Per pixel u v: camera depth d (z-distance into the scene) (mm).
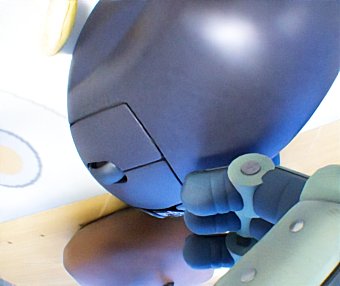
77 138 106
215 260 82
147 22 71
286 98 68
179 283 165
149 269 149
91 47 87
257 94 67
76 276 160
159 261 147
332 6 62
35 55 97
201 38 64
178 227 153
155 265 148
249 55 62
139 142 89
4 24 87
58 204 160
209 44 63
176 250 148
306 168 159
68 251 162
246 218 75
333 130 140
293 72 65
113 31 80
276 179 60
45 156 132
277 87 66
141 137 87
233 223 77
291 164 155
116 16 76
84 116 101
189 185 69
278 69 64
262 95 67
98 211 168
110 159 101
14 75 101
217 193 66
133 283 155
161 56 71
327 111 130
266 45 61
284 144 78
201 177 70
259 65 63
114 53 84
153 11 69
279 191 58
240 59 63
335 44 66
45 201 157
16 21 87
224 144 79
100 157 103
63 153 132
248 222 76
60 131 123
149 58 73
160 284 159
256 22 60
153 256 145
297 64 64
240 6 59
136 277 151
